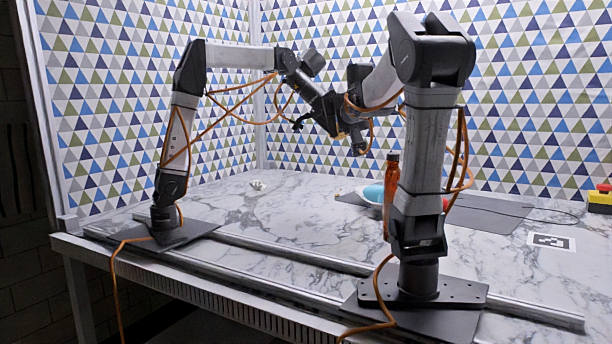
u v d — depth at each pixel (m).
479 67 1.284
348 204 1.237
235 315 0.700
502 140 1.295
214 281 0.758
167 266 0.830
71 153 1.111
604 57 1.110
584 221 1.038
